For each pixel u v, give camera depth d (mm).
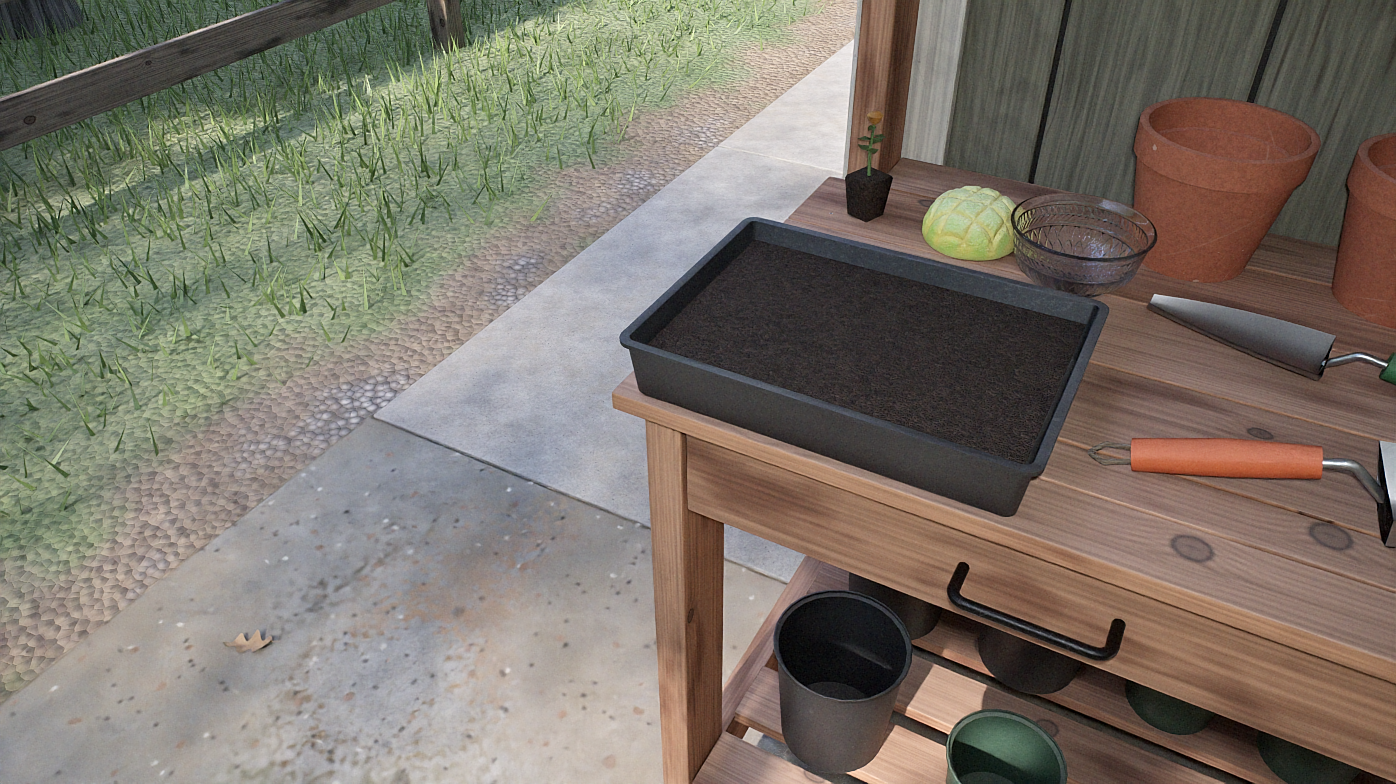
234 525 1986
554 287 2688
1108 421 835
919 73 1190
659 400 865
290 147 3436
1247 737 1272
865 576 871
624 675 1692
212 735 1609
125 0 4514
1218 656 731
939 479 753
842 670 1322
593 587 1847
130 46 4361
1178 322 917
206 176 3218
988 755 1214
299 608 1817
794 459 809
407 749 1585
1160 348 918
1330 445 808
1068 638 743
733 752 1265
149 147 3300
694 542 1002
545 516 1996
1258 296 986
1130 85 1102
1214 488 770
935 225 1054
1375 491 715
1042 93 1153
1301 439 814
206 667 1715
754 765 1250
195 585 1863
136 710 1648
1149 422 834
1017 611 805
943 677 1350
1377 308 936
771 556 1903
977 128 1213
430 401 2298
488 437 2193
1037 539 730
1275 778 1227
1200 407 849
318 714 1638
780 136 3460
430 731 1611
